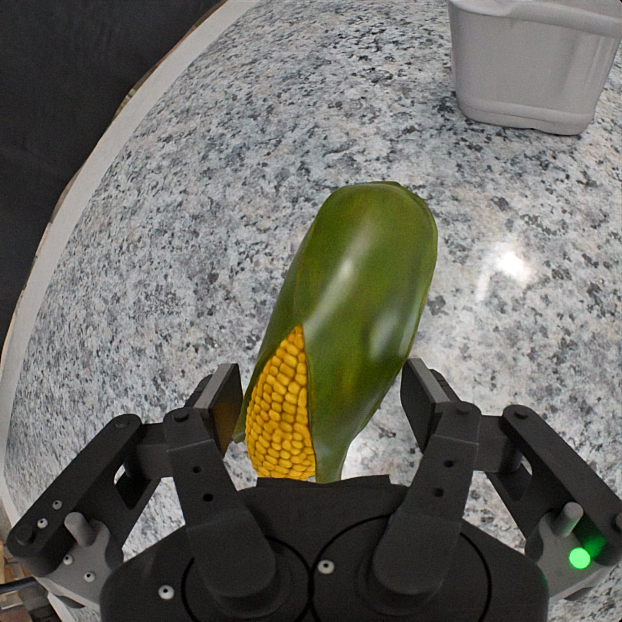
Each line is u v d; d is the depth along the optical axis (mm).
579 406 110
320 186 185
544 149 135
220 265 203
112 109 347
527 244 134
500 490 74
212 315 197
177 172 244
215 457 64
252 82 236
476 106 137
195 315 203
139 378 215
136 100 333
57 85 255
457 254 148
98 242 277
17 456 314
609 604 65
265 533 50
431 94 169
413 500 50
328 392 103
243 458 171
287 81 219
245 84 240
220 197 216
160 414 201
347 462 149
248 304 188
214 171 225
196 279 209
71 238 312
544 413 117
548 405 117
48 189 347
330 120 194
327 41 215
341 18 218
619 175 113
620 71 111
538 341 125
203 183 227
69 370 262
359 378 105
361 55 197
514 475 76
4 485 347
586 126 116
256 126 219
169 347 207
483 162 149
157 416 202
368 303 103
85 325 260
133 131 307
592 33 59
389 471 140
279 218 192
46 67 227
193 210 224
